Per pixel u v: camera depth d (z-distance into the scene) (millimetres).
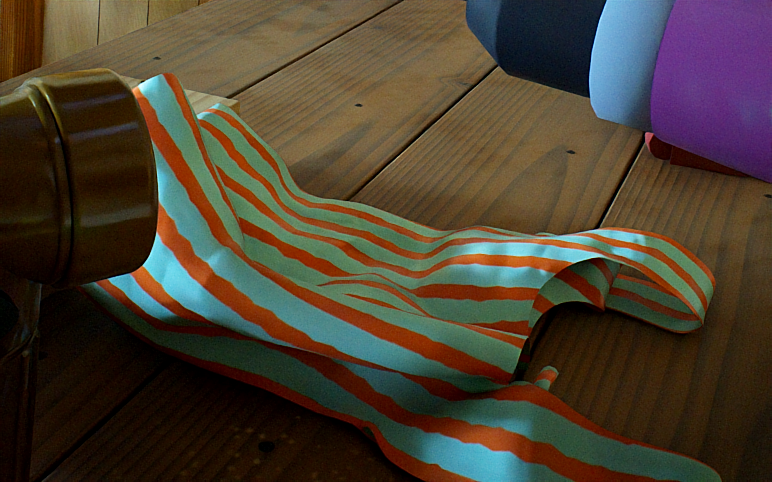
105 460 456
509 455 450
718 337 595
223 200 529
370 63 950
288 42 980
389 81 912
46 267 261
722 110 292
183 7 2887
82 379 502
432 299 583
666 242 617
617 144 837
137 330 513
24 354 270
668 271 595
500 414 463
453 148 793
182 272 485
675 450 502
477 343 479
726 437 515
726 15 294
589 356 562
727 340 593
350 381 505
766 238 715
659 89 301
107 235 259
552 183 755
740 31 290
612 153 818
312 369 508
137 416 482
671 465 449
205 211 511
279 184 667
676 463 450
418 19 1094
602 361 559
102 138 259
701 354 577
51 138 256
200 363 509
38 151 255
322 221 649
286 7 1082
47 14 3033
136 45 929
